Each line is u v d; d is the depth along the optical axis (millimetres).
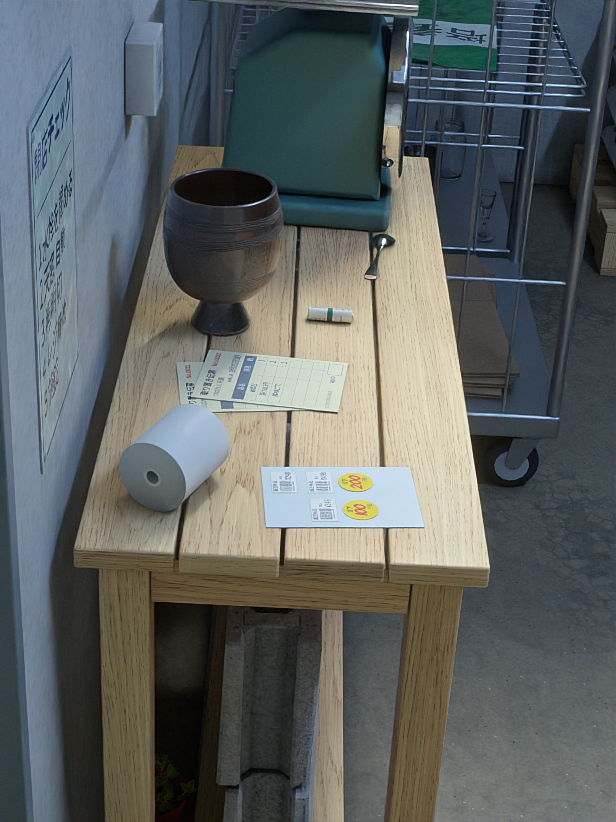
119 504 1371
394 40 1868
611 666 2347
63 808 1489
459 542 1344
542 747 2181
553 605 2477
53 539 1344
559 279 3584
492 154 4075
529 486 2788
